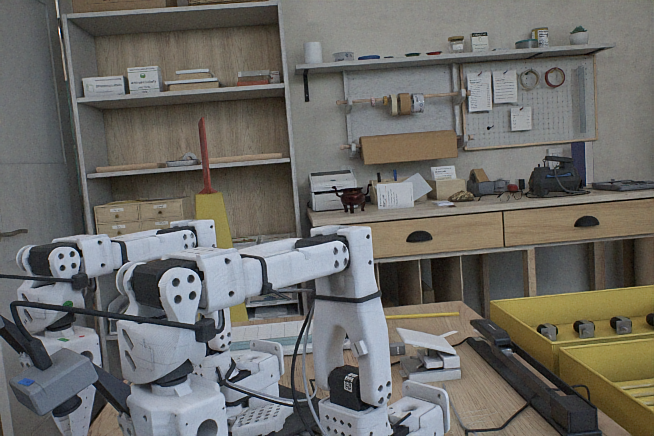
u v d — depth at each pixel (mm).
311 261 414
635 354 972
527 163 2945
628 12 2905
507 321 1188
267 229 2870
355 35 2824
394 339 1045
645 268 2787
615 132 2961
